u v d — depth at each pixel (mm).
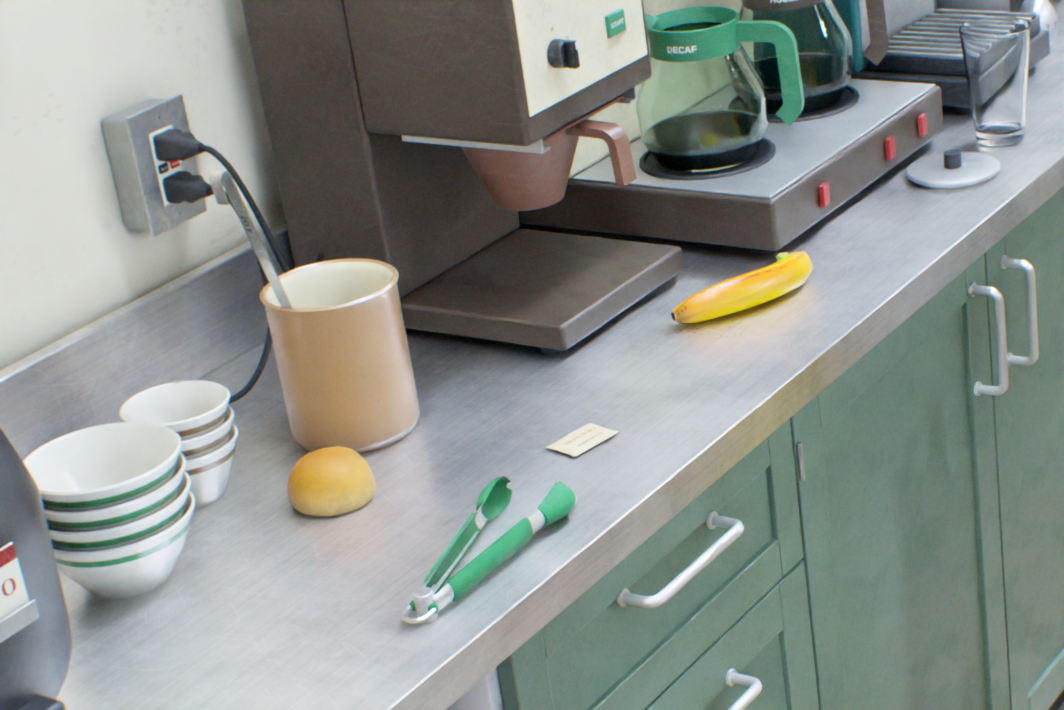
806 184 2527
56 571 1678
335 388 2110
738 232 2507
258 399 2297
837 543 2402
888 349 2428
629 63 2341
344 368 2103
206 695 1761
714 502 2145
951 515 2654
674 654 2119
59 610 1667
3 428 2140
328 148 2350
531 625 1867
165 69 2306
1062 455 2940
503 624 1831
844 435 2380
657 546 2064
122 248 2288
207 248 2395
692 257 2542
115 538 1868
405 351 2152
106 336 2239
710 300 2345
